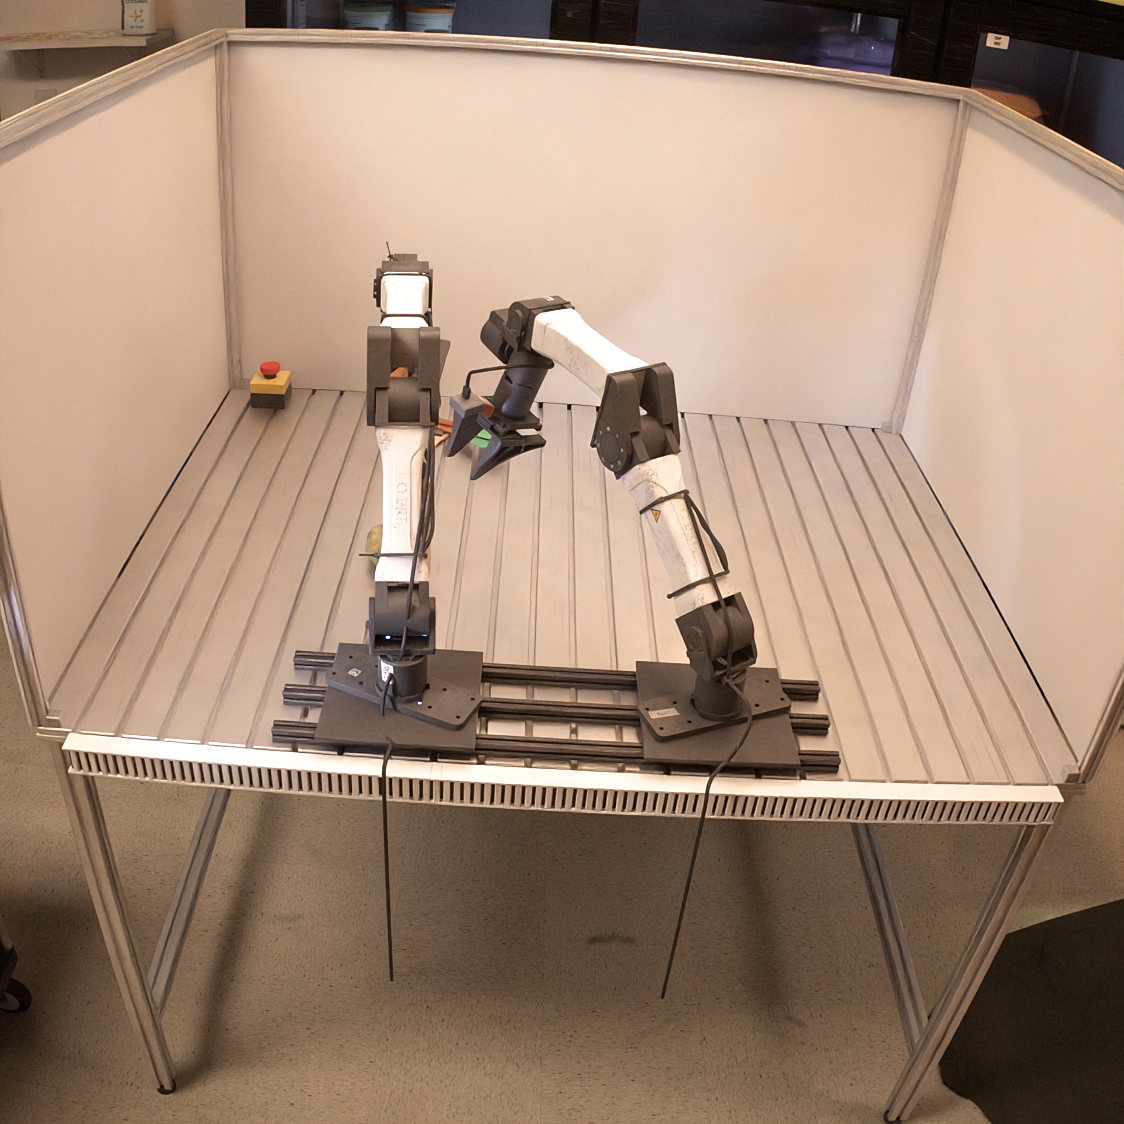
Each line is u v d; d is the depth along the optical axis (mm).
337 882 2326
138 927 2165
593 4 1999
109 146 1454
